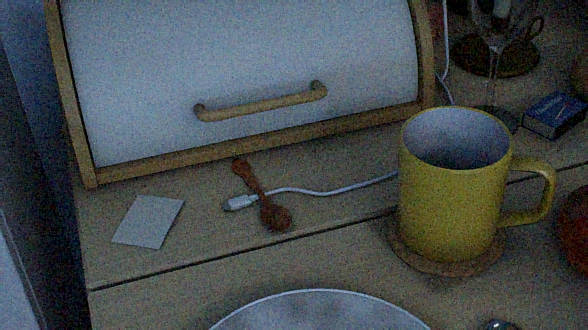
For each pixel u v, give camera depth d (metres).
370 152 0.723
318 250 0.627
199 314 0.582
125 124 0.685
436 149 0.622
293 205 0.672
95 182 0.697
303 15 0.707
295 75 0.707
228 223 0.659
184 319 0.579
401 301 0.580
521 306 0.569
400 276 0.599
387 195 0.674
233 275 0.611
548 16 0.904
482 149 0.607
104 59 0.675
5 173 0.664
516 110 0.761
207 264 0.622
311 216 0.659
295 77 0.707
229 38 0.694
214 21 0.696
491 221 0.581
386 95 0.739
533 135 0.728
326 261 0.617
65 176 0.997
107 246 0.646
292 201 0.676
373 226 0.645
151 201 0.683
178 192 0.695
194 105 0.694
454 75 0.818
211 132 0.710
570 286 0.581
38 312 0.677
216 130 0.710
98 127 0.680
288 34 0.702
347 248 0.627
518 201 0.658
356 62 0.717
